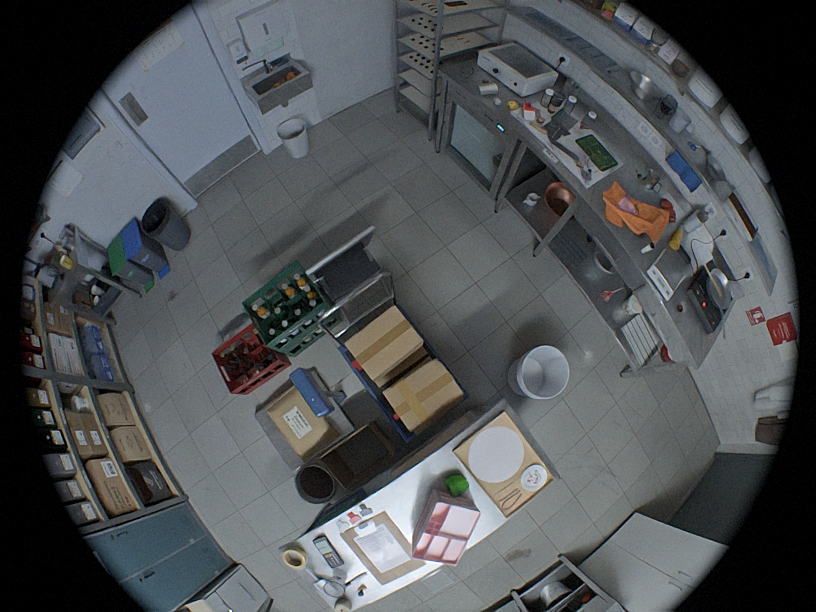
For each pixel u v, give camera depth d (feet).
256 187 8.474
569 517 6.833
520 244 8.155
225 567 5.983
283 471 7.060
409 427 5.262
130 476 5.386
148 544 4.313
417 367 5.978
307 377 4.774
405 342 5.554
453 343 7.668
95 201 5.321
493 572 6.569
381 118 8.949
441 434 6.519
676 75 2.926
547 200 7.369
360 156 8.645
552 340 7.693
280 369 7.326
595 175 5.209
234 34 4.564
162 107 5.111
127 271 6.776
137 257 6.741
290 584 6.427
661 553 4.478
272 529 6.749
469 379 7.515
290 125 8.035
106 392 6.829
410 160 8.619
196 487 6.880
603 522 6.763
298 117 8.250
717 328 4.754
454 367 7.565
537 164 7.538
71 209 4.769
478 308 7.827
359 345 5.540
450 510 3.843
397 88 7.998
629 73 4.179
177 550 4.994
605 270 6.833
